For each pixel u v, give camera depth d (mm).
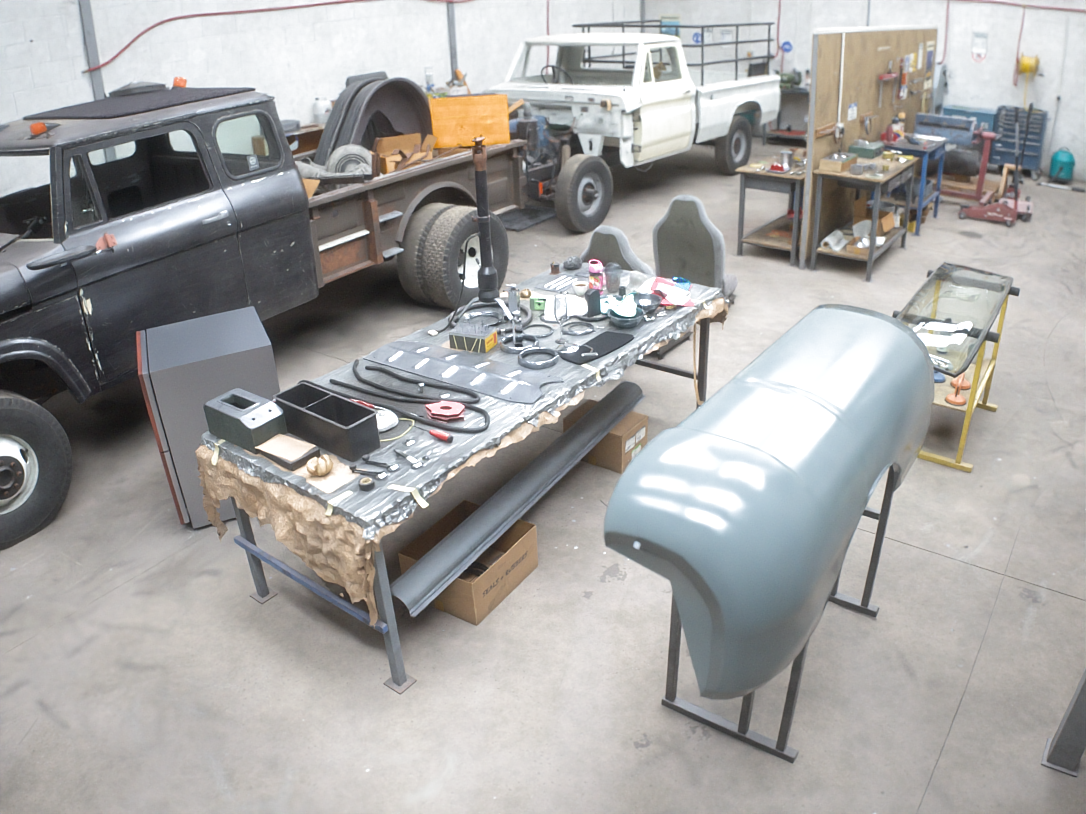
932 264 7064
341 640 3165
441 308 6427
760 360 2634
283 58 8236
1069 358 5207
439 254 5879
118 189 5563
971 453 4188
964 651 2915
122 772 2548
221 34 7571
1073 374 4984
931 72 9458
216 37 7535
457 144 6536
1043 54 9997
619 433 4118
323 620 3272
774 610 1931
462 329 3644
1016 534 3532
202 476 3092
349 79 6889
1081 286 6511
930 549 3491
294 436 2944
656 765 2576
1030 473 3976
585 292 4270
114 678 2955
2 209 4876
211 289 4421
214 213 4310
